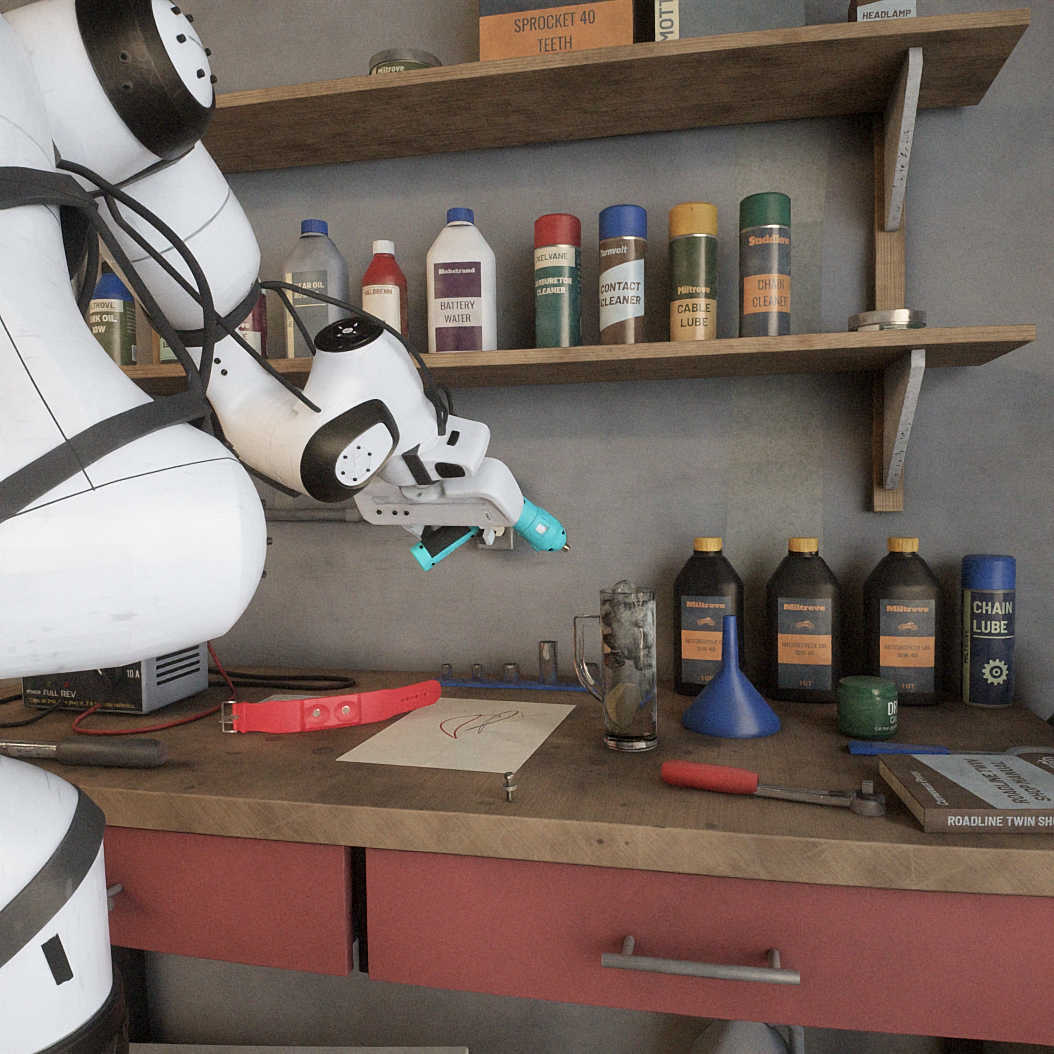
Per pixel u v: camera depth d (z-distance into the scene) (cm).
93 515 34.4
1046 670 127.5
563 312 125.4
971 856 74.5
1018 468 127.1
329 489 84.8
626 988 82.6
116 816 92.2
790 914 79.1
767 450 134.3
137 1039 158.0
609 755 101.0
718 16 121.3
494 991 85.5
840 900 78.1
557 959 83.9
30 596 33.4
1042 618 127.3
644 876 81.8
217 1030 159.8
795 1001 79.4
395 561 148.2
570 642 142.3
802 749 102.8
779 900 79.3
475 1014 148.8
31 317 36.5
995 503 128.0
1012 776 85.6
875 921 77.6
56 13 49.2
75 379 36.3
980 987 75.9
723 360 114.7
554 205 139.6
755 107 124.7
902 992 77.3
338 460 83.6
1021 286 125.9
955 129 126.7
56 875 34.2
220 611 38.7
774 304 117.8
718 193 134.2
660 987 81.9
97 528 34.4
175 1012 161.6
